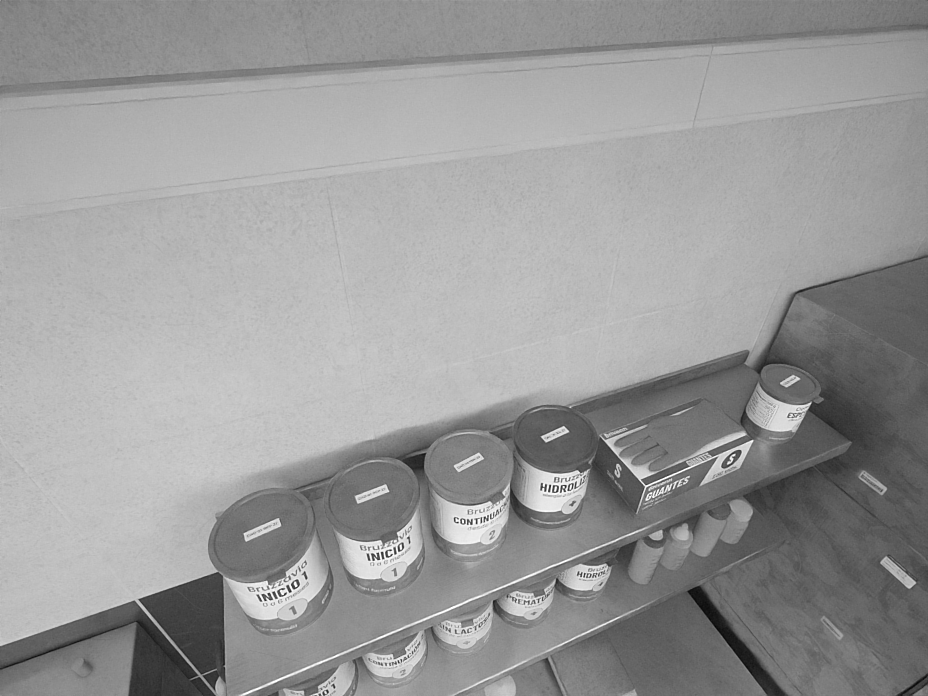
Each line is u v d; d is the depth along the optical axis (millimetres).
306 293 661
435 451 746
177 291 596
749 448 960
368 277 682
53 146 438
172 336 625
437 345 797
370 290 695
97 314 577
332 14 501
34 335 564
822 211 976
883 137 921
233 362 677
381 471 718
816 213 972
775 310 1112
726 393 1084
